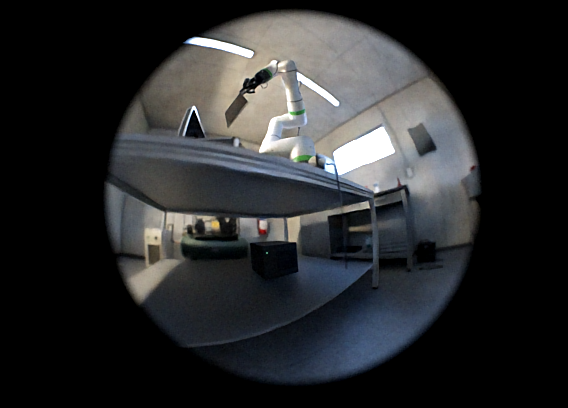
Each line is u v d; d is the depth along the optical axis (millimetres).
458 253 476
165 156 192
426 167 998
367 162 1825
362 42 579
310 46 758
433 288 352
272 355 249
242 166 320
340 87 1354
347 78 1174
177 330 137
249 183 525
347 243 1883
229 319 283
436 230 844
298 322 496
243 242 1699
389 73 886
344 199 1006
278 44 725
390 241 1369
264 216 1650
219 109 1566
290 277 773
